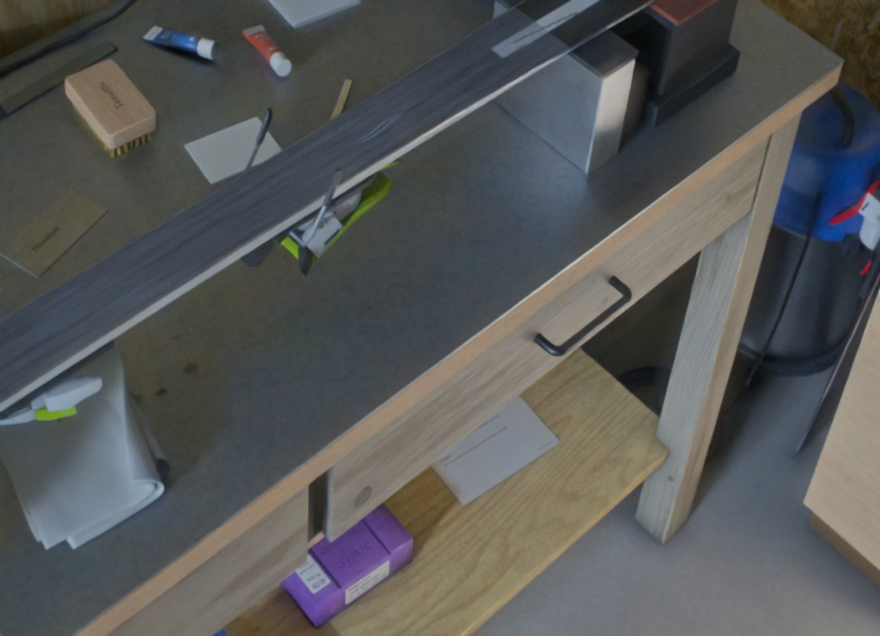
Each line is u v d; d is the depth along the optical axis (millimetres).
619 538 2565
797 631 2467
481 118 1816
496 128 1806
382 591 2212
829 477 2454
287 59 1824
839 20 2785
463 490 2345
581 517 2332
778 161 2044
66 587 1333
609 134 1751
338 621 2171
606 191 1749
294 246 1550
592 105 1704
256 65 1847
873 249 2372
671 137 1825
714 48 1865
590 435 2442
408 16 1940
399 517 2303
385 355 1551
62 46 1843
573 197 1737
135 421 1421
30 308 1350
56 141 1725
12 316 1341
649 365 2835
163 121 1763
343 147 1532
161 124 1760
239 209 1459
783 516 2625
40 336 1329
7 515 1378
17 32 1841
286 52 1869
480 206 1713
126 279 1385
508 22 1693
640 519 2582
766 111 1878
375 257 1644
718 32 1850
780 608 2496
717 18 1828
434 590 2221
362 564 2172
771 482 2673
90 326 1343
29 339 1326
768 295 2659
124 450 1429
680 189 1782
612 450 2426
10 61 1816
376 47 1891
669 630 2450
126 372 1506
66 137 1731
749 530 2599
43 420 1444
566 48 1670
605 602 2477
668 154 1803
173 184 1693
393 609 2193
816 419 2630
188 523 1392
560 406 2478
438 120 1571
